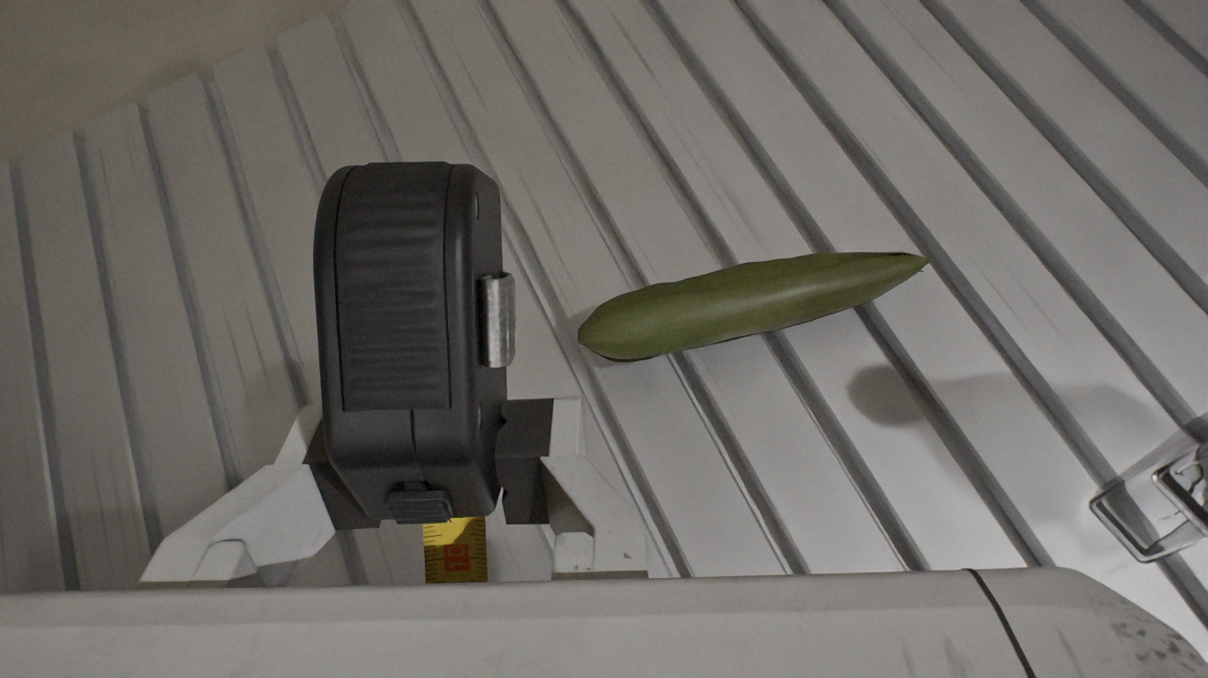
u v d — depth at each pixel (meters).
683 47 0.474
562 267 0.416
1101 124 0.404
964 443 0.353
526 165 0.446
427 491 0.115
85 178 0.499
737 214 0.413
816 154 0.421
